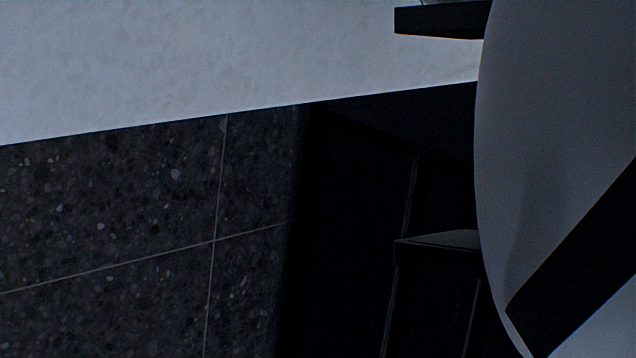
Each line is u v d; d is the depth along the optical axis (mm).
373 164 1576
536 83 113
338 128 1618
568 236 107
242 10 247
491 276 125
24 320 1407
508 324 127
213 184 1621
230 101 255
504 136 117
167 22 230
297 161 1763
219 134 1595
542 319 115
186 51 238
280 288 1841
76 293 1469
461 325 1496
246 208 1700
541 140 112
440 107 1343
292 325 1856
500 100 118
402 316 1621
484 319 1503
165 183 1539
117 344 1567
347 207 1630
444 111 1346
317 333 1724
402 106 1421
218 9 241
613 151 105
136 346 1602
